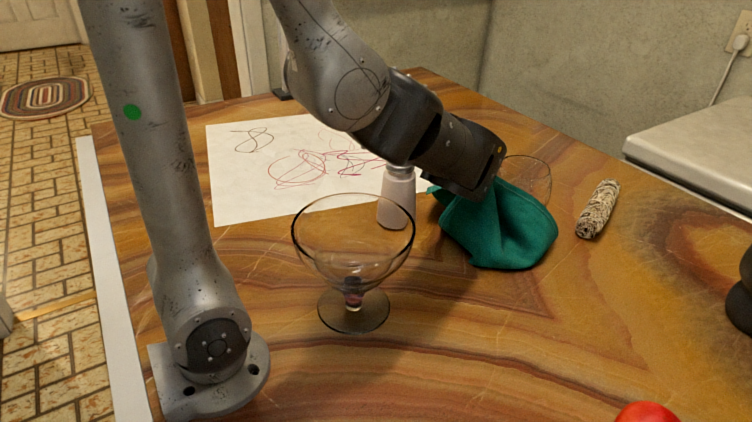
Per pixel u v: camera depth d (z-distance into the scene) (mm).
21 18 4174
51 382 1401
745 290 503
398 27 1766
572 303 547
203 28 2839
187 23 2856
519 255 614
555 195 747
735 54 1251
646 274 593
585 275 589
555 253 624
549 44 1771
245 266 590
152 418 422
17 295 1698
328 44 315
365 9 1653
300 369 464
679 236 662
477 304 543
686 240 655
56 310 1643
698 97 1380
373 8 1668
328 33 314
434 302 544
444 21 1868
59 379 1410
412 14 1769
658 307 544
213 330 352
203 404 412
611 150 1680
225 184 753
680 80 1409
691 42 1352
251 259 601
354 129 357
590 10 1589
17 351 1491
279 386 447
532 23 1808
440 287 566
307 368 465
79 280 1772
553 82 1807
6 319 1539
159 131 289
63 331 1565
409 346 490
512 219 625
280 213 688
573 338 503
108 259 599
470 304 543
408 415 425
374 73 338
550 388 451
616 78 1583
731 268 606
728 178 832
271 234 646
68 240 1973
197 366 360
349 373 461
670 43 1402
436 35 1882
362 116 353
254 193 732
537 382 456
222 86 3090
